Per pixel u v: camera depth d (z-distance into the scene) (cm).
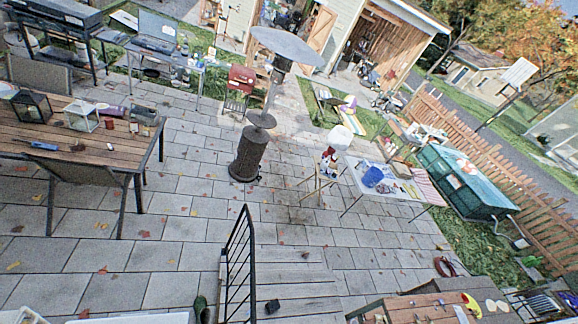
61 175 182.1
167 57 336.3
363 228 353.7
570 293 270.1
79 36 290.3
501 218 541.4
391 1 729.4
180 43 570.6
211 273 223.3
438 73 2796.4
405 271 324.6
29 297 164.7
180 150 320.1
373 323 204.6
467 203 499.2
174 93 410.3
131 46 318.4
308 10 1247.4
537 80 2838.5
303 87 691.8
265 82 488.4
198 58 362.7
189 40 605.9
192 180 292.2
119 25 511.9
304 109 580.9
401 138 499.1
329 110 639.8
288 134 465.0
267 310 187.5
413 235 390.4
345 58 1282.9
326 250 296.7
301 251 260.9
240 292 190.1
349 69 1081.6
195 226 250.6
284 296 201.7
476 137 645.1
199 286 211.5
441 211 486.6
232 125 410.5
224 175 319.2
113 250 205.0
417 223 420.0
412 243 374.2
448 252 394.8
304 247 286.7
